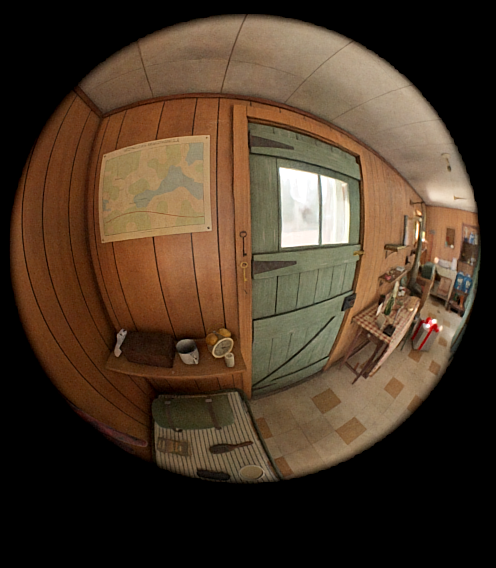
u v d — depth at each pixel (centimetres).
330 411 57.6
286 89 39.1
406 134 32.9
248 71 29.2
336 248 74.6
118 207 44.0
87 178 35.2
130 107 32.6
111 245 45.8
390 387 47.8
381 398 42.8
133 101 31.3
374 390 56.9
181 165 48.0
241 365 48.1
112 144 36.4
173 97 37.7
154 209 48.6
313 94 38.7
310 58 16.8
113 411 16.7
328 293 82.2
